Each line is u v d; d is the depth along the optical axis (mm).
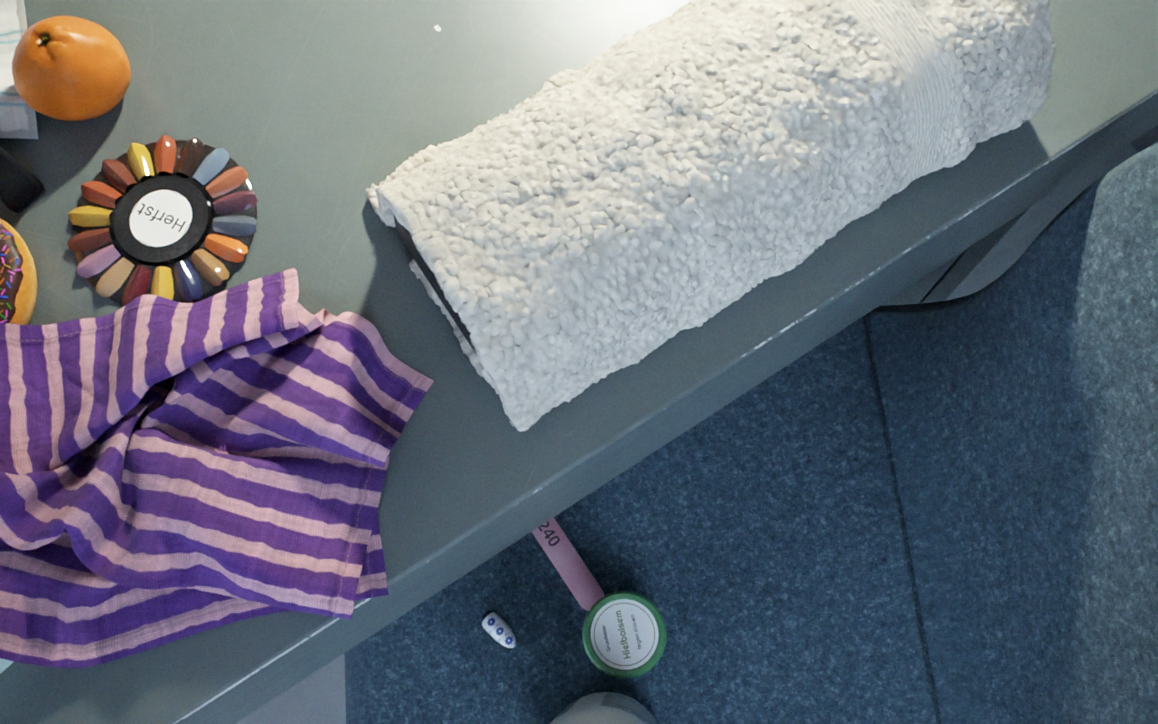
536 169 473
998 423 680
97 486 475
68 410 516
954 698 701
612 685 746
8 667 492
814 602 756
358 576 491
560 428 524
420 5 603
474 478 517
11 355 520
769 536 775
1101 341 578
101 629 489
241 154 575
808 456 787
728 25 500
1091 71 582
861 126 495
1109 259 568
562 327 470
